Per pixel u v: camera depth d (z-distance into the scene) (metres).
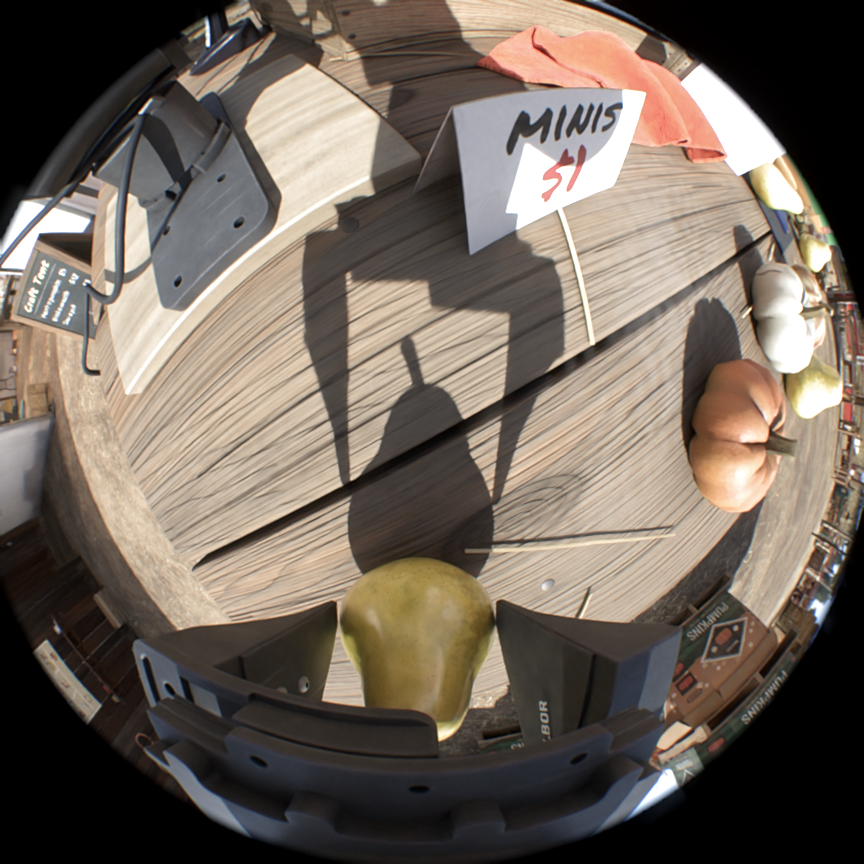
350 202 0.106
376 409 0.125
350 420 0.126
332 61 0.087
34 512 1.140
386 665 0.071
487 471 0.128
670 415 0.122
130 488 1.134
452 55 0.086
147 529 1.171
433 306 0.118
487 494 0.129
